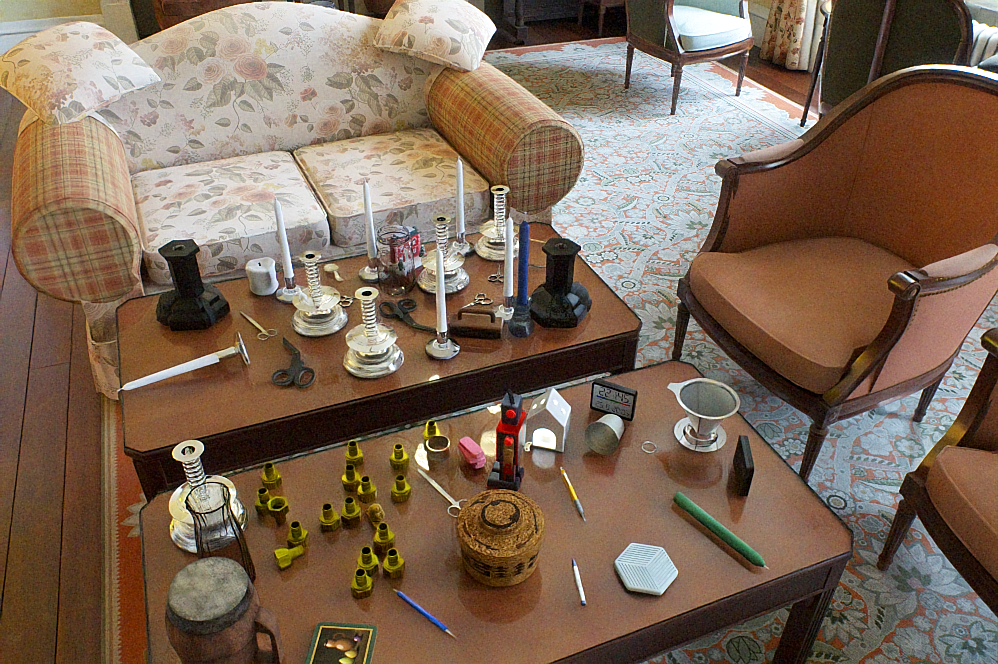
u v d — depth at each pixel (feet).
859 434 7.611
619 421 5.334
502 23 17.685
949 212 7.209
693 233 10.702
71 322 8.930
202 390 5.811
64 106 7.848
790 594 4.797
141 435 5.429
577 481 5.142
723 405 5.390
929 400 7.585
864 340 6.560
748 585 4.522
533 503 4.567
